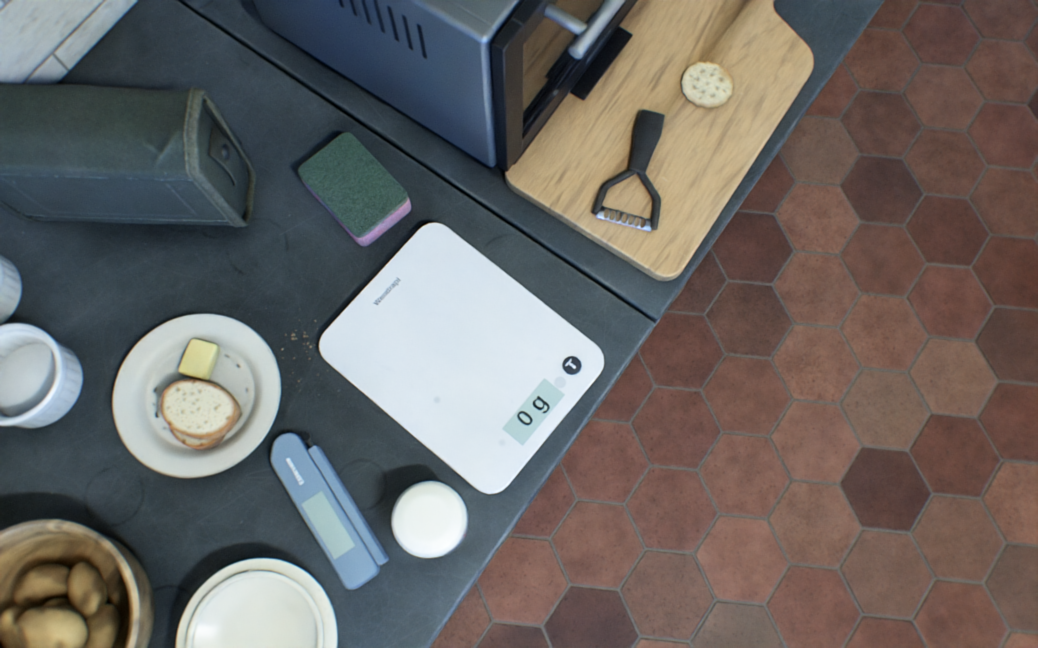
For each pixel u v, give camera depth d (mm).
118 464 775
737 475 1681
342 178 816
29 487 769
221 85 877
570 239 835
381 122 867
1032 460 1694
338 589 748
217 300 816
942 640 1604
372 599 746
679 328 1760
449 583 750
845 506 1667
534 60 766
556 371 782
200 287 820
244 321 811
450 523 703
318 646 688
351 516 748
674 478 1679
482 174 853
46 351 797
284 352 804
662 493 1671
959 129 1886
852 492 1674
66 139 688
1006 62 1929
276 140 861
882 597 1623
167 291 818
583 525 1654
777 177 1850
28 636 655
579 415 790
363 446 781
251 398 783
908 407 1720
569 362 782
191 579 749
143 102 698
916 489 1677
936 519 1662
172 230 835
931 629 1609
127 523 761
